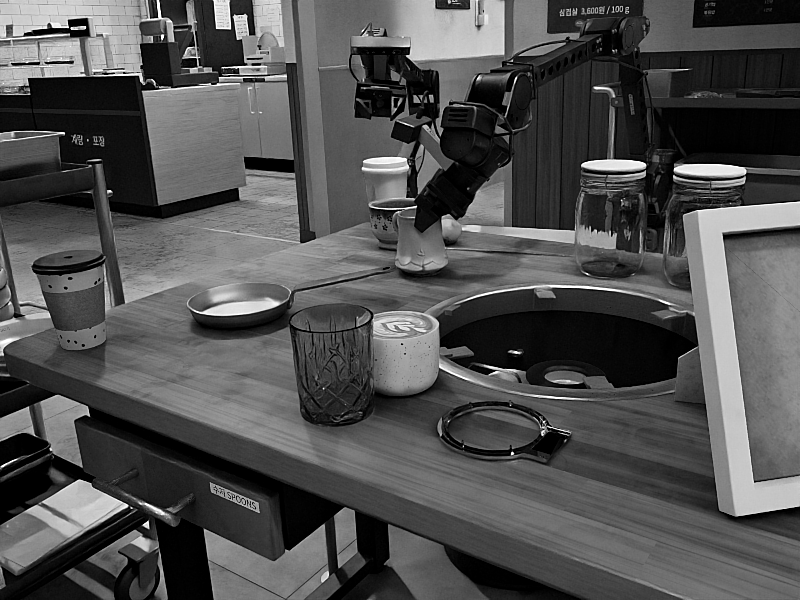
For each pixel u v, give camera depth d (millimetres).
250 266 1258
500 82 1072
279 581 1583
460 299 1042
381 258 1274
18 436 1661
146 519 1477
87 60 5566
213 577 1603
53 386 883
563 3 3102
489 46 5560
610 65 3066
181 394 794
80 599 1554
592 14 3047
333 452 667
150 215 5238
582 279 1118
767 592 479
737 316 567
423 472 630
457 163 1104
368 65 1620
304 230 4311
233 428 717
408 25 4700
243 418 736
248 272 1225
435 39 4968
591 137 3196
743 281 569
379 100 1602
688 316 964
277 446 681
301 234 4332
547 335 1110
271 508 728
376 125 4585
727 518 554
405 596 1525
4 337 1383
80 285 897
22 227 5074
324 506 798
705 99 2447
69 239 4680
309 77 4038
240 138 5600
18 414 2382
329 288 1125
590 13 3050
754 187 2518
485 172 1096
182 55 5156
